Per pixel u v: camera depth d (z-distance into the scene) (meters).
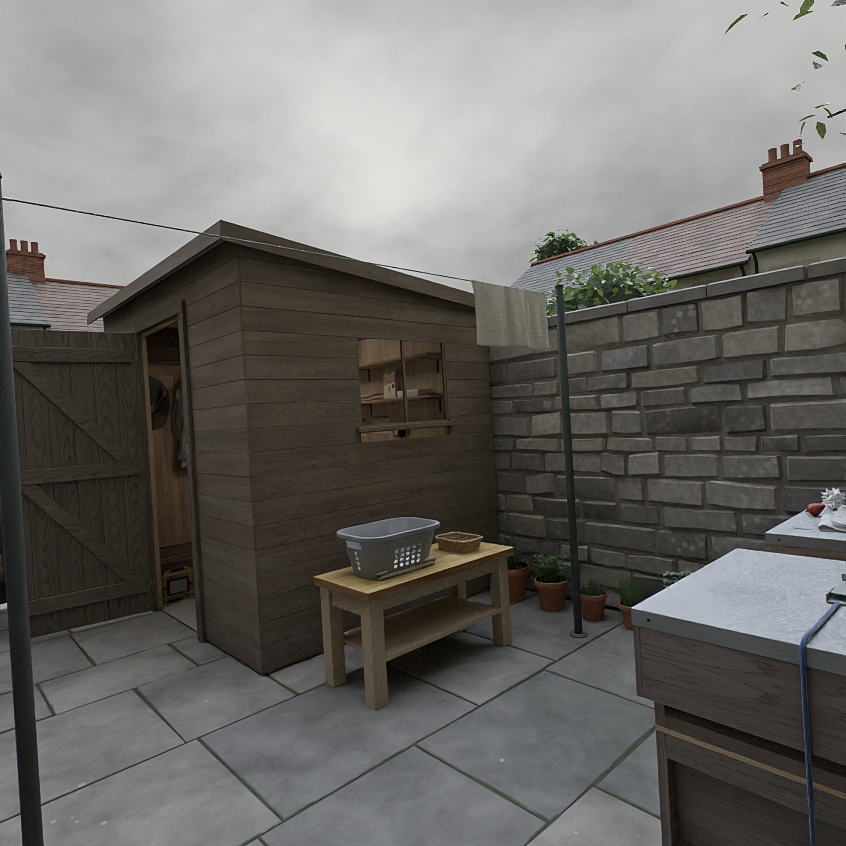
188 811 1.805
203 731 2.279
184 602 4.001
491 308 2.612
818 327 2.568
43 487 3.458
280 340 2.863
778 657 0.803
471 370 3.824
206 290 2.991
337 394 3.085
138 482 3.773
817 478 2.596
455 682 2.569
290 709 2.413
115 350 3.696
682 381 3.016
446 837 1.630
